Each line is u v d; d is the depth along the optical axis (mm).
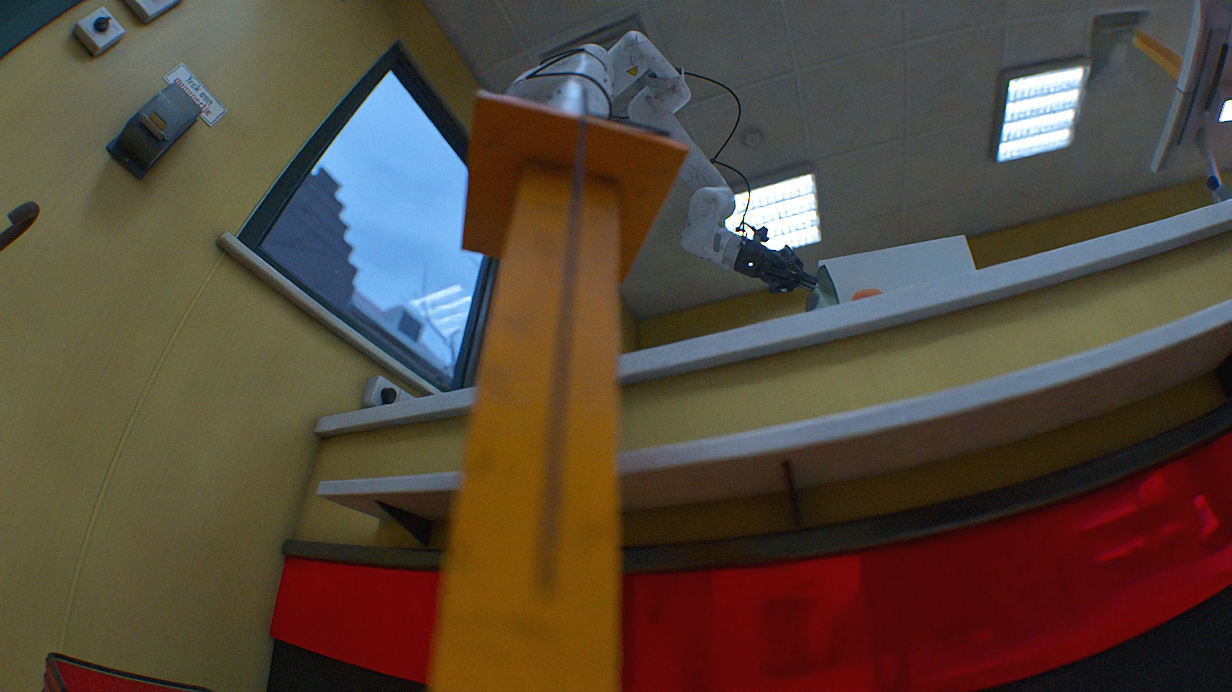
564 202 432
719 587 491
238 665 626
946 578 387
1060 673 278
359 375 1144
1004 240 2682
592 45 786
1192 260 381
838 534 453
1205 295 352
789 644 422
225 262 847
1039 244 2531
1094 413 378
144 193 683
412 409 860
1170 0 1149
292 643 677
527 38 1968
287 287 962
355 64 1338
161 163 722
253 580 728
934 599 381
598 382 327
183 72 768
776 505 523
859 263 851
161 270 706
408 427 878
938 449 428
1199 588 214
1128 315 415
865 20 1784
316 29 1184
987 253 2699
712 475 470
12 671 250
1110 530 316
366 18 1416
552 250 391
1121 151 2030
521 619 224
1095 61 1709
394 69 1640
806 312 664
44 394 460
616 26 2009
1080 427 393
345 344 1124
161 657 503
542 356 327
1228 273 335
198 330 764
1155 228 415
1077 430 393
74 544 443
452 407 817
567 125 425
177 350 714
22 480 391
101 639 421
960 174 2419
